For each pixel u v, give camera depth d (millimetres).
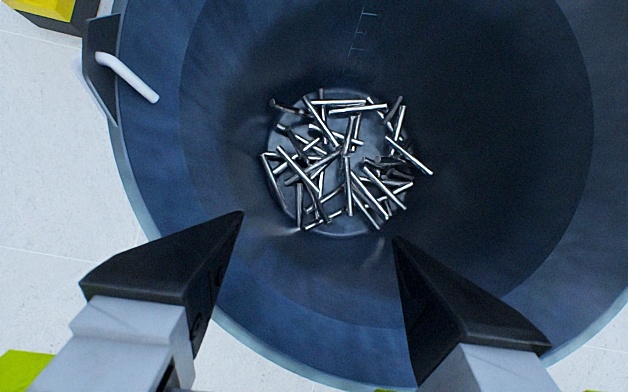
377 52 293
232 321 116
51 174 327
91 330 57
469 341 68
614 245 150
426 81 295
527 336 69
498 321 73
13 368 59
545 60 197
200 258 77
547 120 204
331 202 356
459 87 268
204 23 160
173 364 64
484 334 67
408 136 359
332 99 340
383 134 366
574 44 180
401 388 123
